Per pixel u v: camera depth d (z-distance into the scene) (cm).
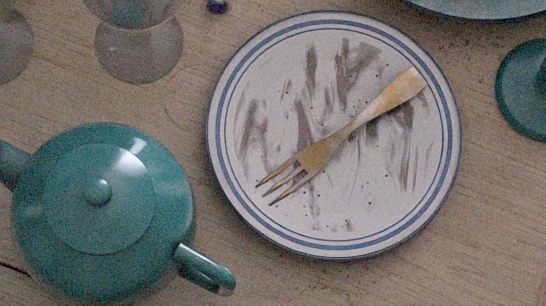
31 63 108.0
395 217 104.2
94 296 95.6
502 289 105.5
